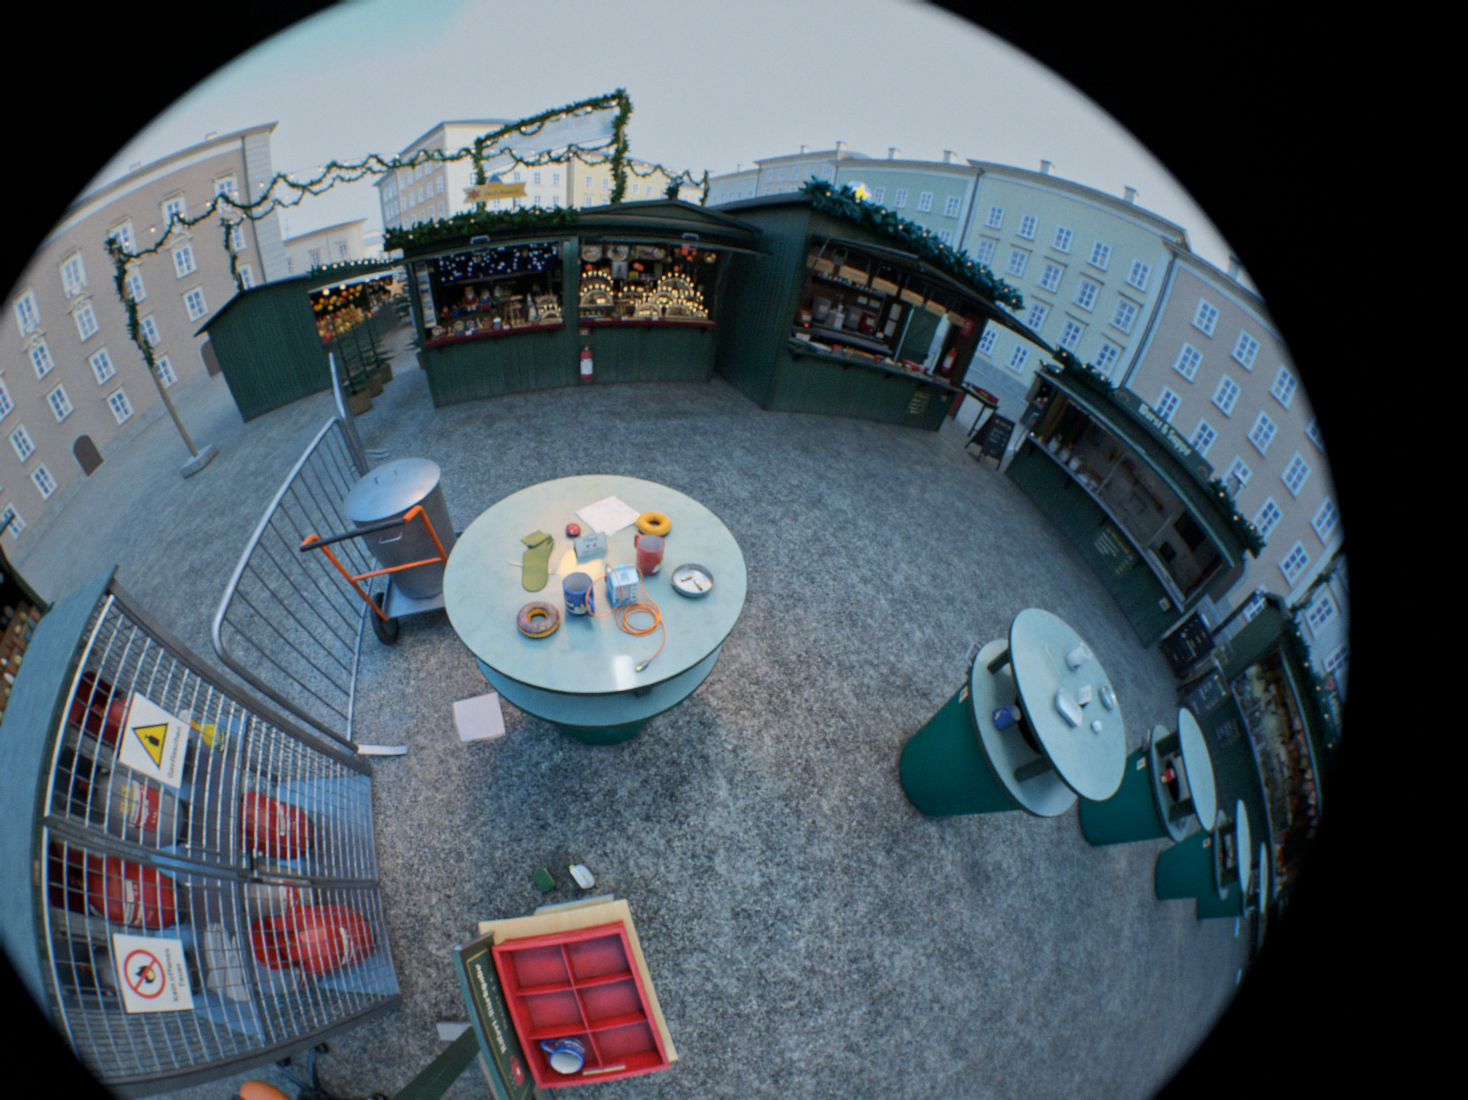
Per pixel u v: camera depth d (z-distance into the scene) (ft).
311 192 9.287
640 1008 2.080
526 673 2.853
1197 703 4.838
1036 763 2.791
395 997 3.025
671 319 12.200
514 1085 1.248
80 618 0.907
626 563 3.552
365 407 13.261
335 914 3.195
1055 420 10.953
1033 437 11.336
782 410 13.691
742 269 11.150
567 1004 2.071
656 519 3.849
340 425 5.531
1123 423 6.464
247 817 3.187
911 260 5.259
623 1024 1.845
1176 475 4.623
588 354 12.589
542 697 3.584
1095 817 4.009
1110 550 9.113
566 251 9.220
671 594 3.361
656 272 14.831
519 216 7.161
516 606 3.211
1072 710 2.713
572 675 2.864
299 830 3.974
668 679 2.924
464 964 1.699
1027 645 3.253
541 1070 1.535
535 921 2.518
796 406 13.608
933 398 13.802
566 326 11.791
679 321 12.128
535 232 8.329
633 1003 2.107
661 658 2.985
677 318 12.561
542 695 3.596
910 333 14.819
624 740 5.803
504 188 7.129
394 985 3.216
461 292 14.011
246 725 2.935
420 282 8.795
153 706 1.534
